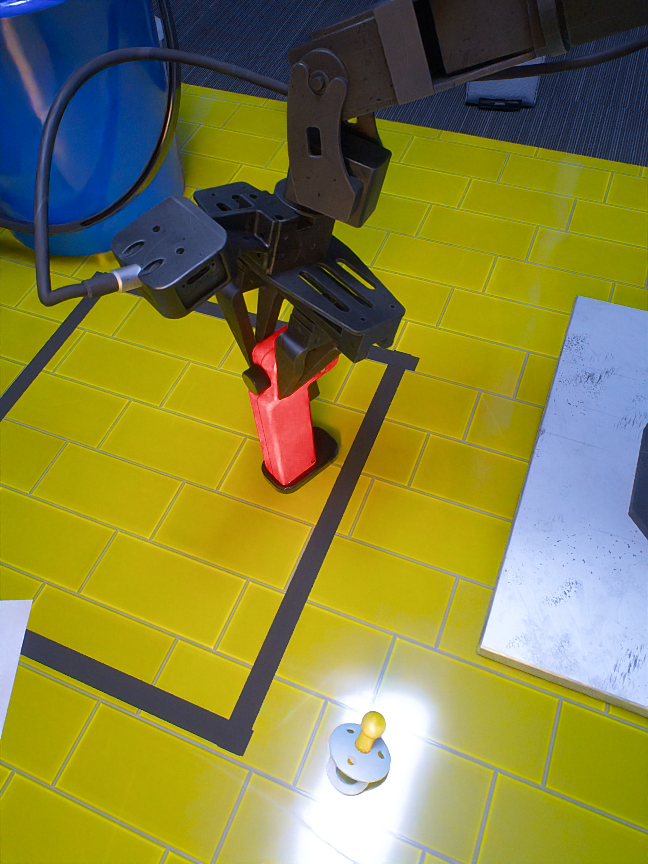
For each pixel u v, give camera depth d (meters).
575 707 0.470
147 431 0.621
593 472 0.552
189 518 0.568
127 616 0.523
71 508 0.579
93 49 0.597
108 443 0.615
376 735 0.431
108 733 0.476
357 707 0.478
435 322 0.678
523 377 0.633
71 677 0.499
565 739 0.459
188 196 0.811
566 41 0.285
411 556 0.539
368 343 0.378
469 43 0.294
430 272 0.718
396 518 0.559
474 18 0.287
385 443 0.600
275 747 0.466
